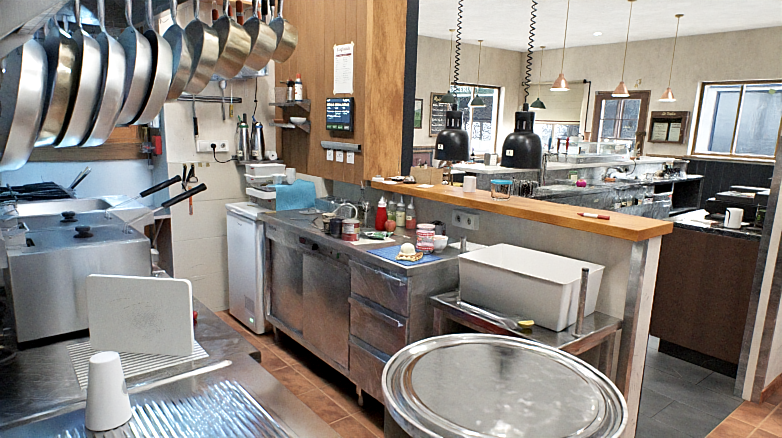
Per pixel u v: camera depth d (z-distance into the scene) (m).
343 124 3.291
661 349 3.535
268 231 3.329
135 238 1.662
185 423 1.108
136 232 1.757
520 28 7.515
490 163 5.005
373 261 2.395
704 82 7.778
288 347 3.430
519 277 2.003
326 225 2.764
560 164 5.481
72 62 1.261
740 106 7.460
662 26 7.104
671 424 2.696
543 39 8.451
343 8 3.214
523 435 1.053
